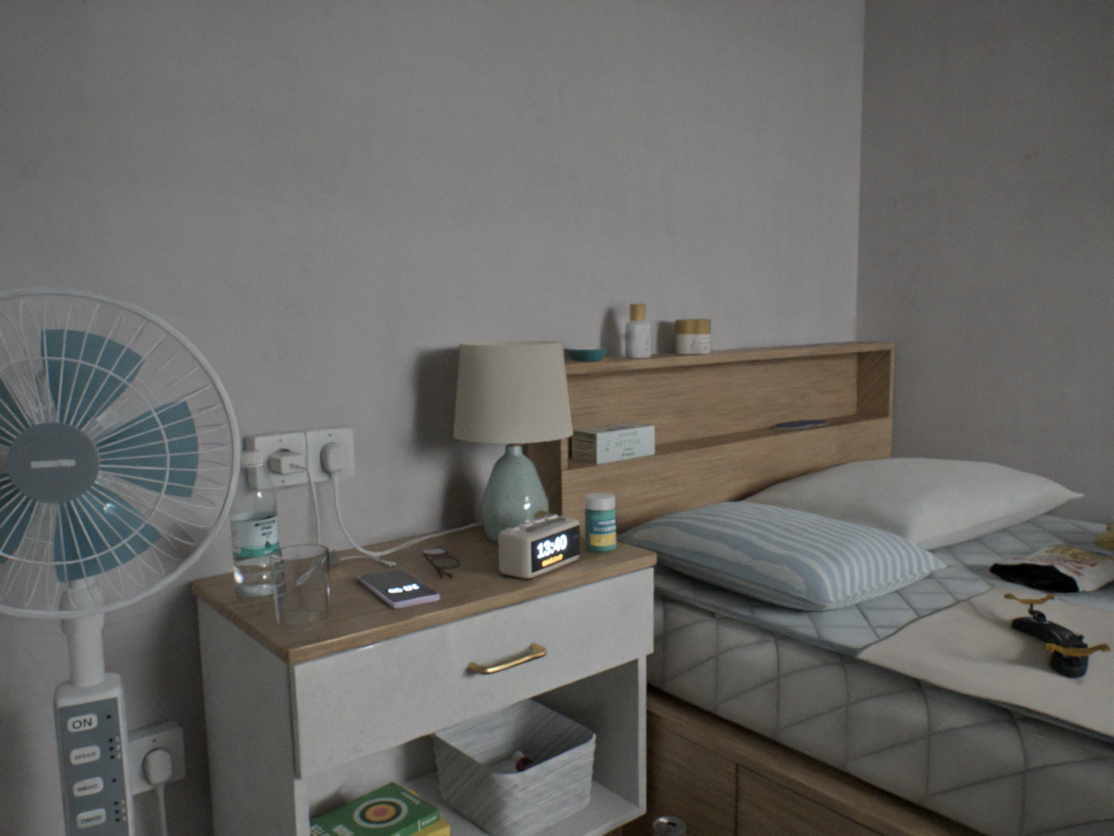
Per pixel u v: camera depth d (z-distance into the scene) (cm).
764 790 135.8
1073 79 198.7
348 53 145.9
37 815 126.9
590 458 175.0
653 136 191.2
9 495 121.0
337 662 111.6
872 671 126.0
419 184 156.4
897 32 229.2
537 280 174.9
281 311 142.8
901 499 171.5
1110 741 102.5
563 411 150.8
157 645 135.3
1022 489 186.1
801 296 229.7
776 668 135.9
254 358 140.7
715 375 206.8
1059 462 208.6
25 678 124.3
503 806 142.5
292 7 139.4
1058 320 205.8
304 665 108.8
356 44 146.6
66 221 122.4
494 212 167.0
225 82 134.0
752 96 210.4
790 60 218.1
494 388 145.8
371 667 114.8
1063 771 104.3
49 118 120.0
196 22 130.6
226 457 139.3
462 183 162.0
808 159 226.3
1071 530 190.6
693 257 202.6
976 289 219.8
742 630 143.2
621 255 188.5
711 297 207.7
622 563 141.6
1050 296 206.7
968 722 113.6
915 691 120.1
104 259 125.8
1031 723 109.4
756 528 151.8
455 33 158.2
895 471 188.2
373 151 150.3
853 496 177.2
